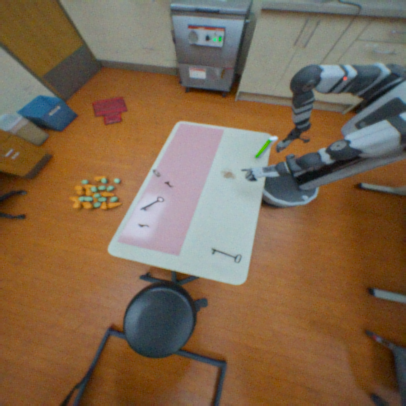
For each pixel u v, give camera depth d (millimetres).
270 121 1753
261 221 1272
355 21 1060
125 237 540
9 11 1299
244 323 994
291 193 1120
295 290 1067
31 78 1567
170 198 600
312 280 1091
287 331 975
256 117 1783
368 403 843
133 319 629
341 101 1634
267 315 1010
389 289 1063
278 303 1037
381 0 1012
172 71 2116
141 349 591
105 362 924
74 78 1946
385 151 479
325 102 1730
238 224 556
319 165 379
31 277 1119
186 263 504
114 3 1537
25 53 1466
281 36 1216
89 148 1617
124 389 876
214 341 959
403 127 259
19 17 1361
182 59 1565
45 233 1251
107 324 1000
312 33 1140
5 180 1465
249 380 885
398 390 862
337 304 1031
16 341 969
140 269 1132
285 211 1306
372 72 437
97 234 1243
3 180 1465
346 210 1303
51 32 1597
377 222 1258
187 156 684
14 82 1462
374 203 1327
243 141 719
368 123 501
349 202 1333
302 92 482
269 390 868
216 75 1658
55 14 1582
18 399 864
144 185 627
